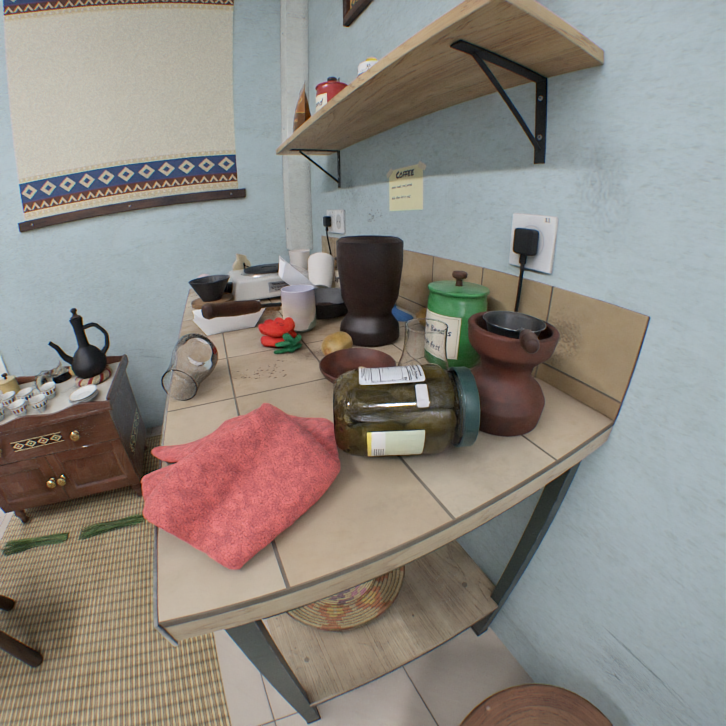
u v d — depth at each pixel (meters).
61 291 1.112
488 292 0.494
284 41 1.038
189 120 1.090
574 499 0.455
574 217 0.383
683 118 0.220
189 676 0.560
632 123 0.271
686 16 0.173
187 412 0.417
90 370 0.994
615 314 0.355
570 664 0.453
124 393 1.144
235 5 0.947
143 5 0.802
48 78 0.769
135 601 0.716
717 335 0.247
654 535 0.326
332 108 0.557
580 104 0.319
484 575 0.670
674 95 0.219
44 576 0.710
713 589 0.244
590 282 0.385
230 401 0.445
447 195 0.609
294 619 0.558
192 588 0.199
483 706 0.338
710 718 0.209
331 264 0.921
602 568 0.403
